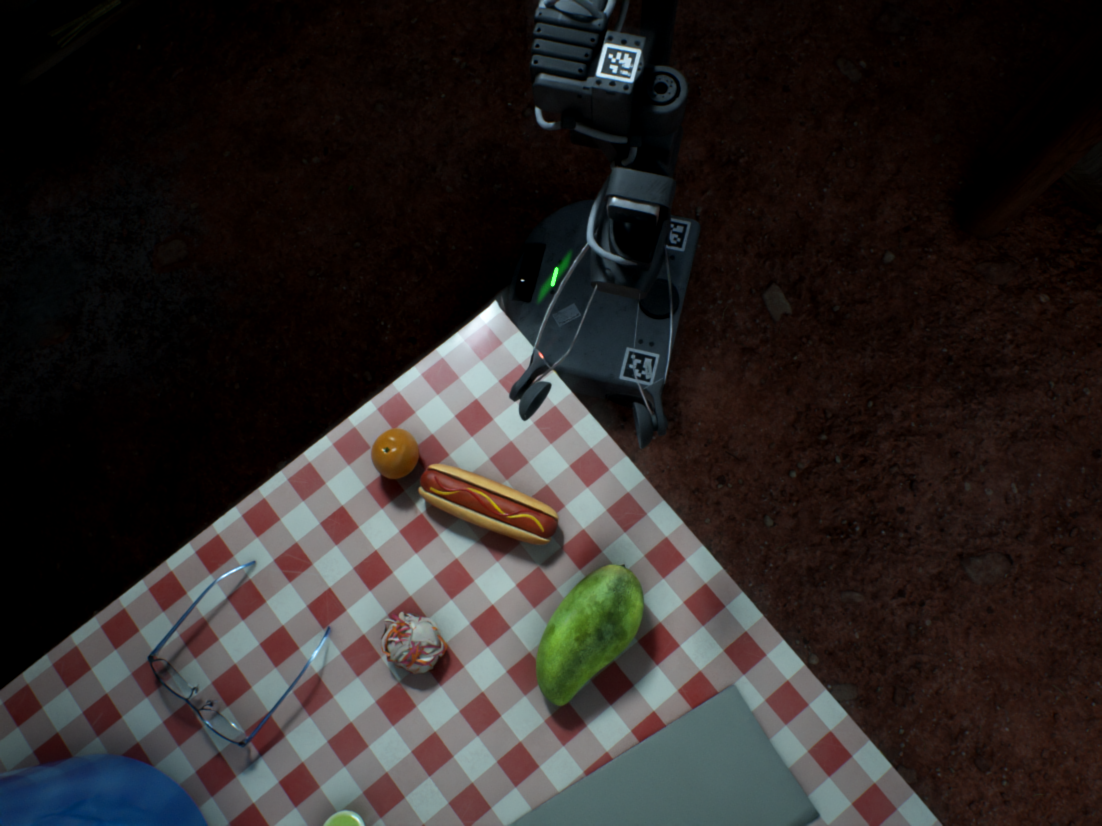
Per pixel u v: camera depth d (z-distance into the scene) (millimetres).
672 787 815
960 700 1515
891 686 1527
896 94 1785
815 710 828
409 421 914
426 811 826
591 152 1792
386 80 1857
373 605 873
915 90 1786
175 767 848
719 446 1638
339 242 1778
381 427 914
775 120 1783
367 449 910
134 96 1882
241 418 1702
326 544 889
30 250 1813
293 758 844
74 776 744
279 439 1688
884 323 1676
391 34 1881
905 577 1567
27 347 1761
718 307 1698
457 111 1830
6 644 1629
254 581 885
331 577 882
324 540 890
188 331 1750
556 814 816
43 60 1726
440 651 840
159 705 862
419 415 915
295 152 1829
